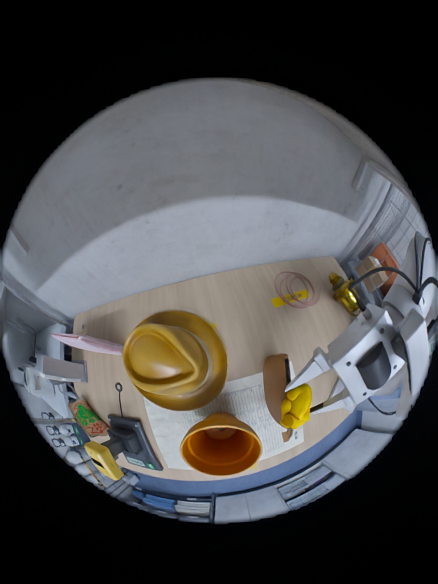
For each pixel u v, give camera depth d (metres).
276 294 0.379
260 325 0.338
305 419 0.098
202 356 0.236
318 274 0.417
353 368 0.072
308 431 0.178
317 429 0.173
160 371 0.198
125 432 0.156
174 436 0.199
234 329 0.335
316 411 0.107
